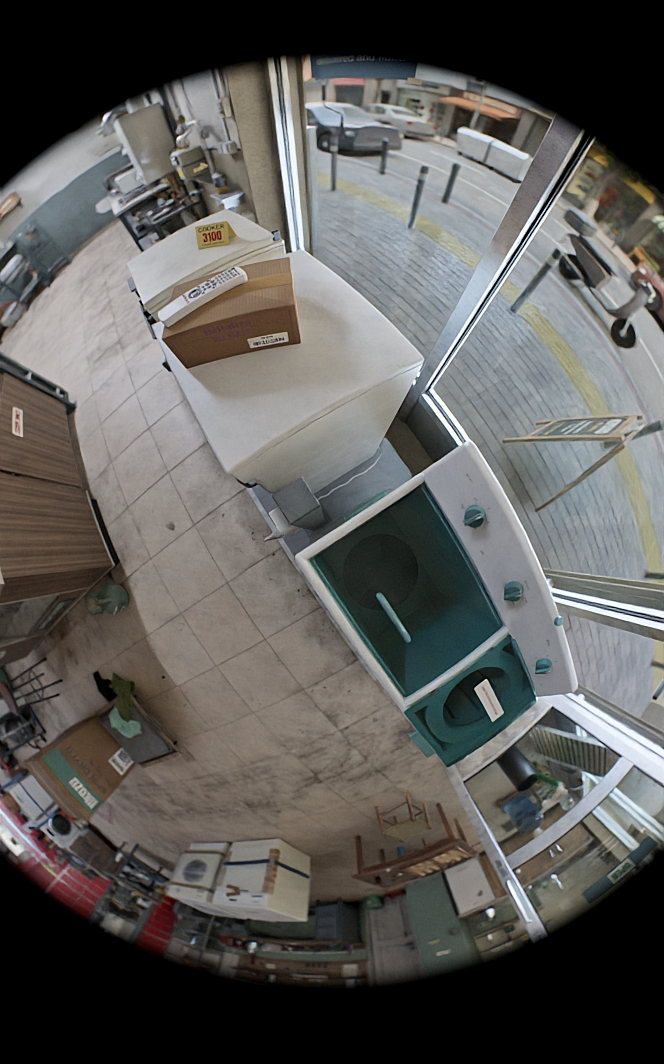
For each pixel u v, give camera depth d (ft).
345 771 4.527
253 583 4.782
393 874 2.756
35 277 4.595
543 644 1.568
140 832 4.173
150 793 4.399
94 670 4.654
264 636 4.726
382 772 4.518
